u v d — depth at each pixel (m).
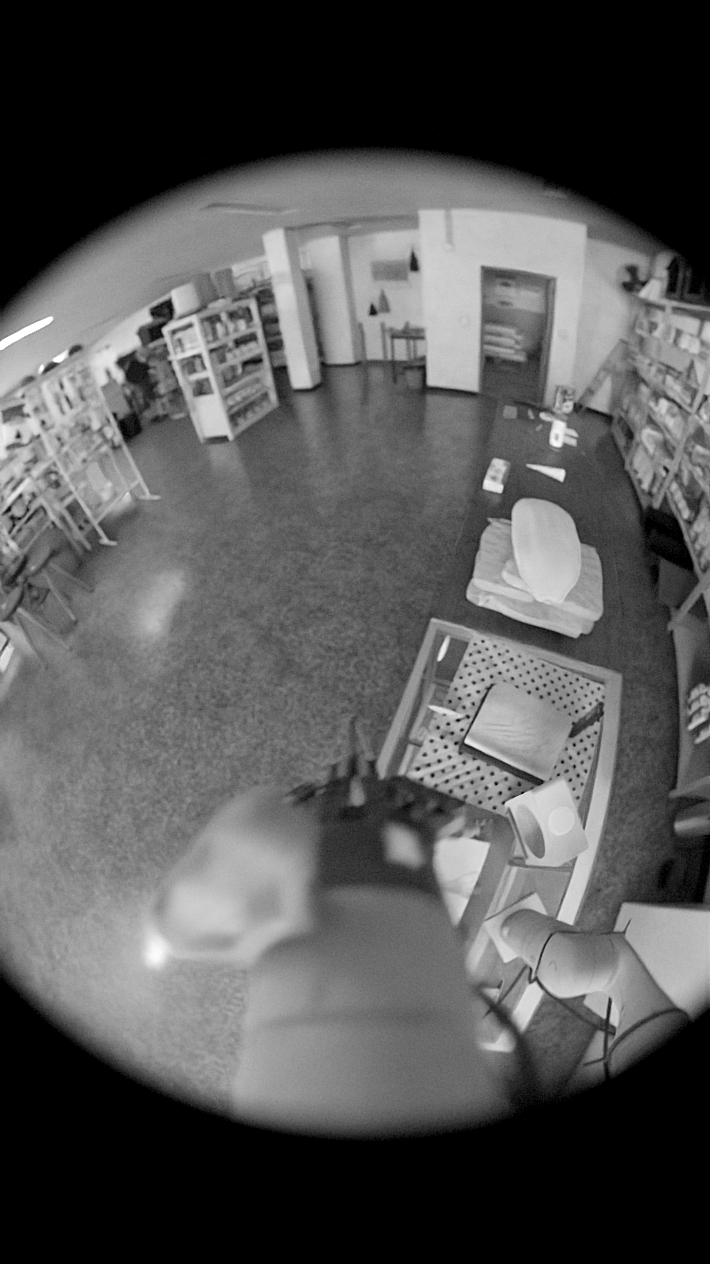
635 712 1.581
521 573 0.774
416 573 2.218
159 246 1.401
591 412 3.906
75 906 1.138
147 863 1.357
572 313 2.341
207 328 2.507
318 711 1.788
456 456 2.996
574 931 0.308
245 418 3.854
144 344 3.931
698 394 1.200
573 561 0.722
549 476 1.263
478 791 0.680
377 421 3.564
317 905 0.088
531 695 0.780
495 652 0.850
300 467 3.085
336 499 2.721
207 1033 0.804
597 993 0.723
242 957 0.080
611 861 1.190
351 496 2.725
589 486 1.226
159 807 1.536
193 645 2.079
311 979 0.061
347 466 3.004
